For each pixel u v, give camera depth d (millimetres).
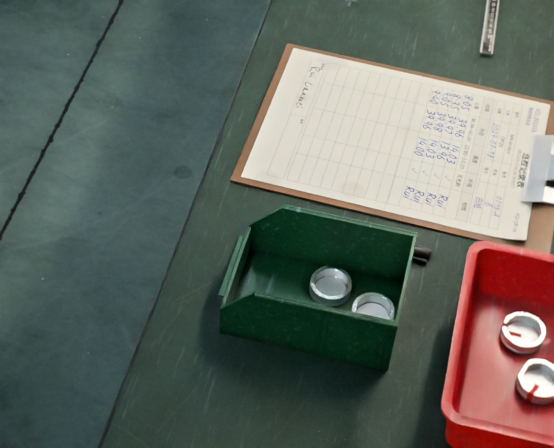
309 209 1195
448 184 1221
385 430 1033
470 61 1352
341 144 1251
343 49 1355
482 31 1387
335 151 1244
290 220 1106
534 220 1195
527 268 1094
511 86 1328
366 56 1349
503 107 1300
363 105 1291
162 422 1028
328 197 1202
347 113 1282
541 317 1115
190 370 1064
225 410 1038
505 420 1040
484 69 1344
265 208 1193
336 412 1042
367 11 1401
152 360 1069
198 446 1014
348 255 1124
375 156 1242
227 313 1065
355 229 1093
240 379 1060
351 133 1263
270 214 1106
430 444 1026
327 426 1033
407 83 1318
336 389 1058
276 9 1396
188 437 1019
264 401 1046
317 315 1034
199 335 1089
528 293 1116
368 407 1047
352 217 1191
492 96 1310
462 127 1276
